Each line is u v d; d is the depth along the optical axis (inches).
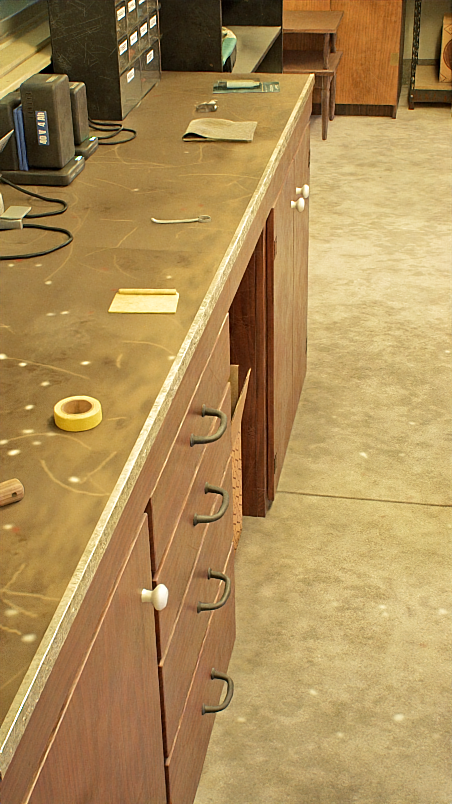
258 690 90.46
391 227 178.83
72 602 44.96
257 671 92.35
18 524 49.48
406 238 174.61
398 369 137.33
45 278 73.16
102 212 83.69
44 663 41.94
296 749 84.98
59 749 45.24
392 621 97.32
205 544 74.96
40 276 73.46
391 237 175.11
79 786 48.55
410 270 163.70
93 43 101.95
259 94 112.25
